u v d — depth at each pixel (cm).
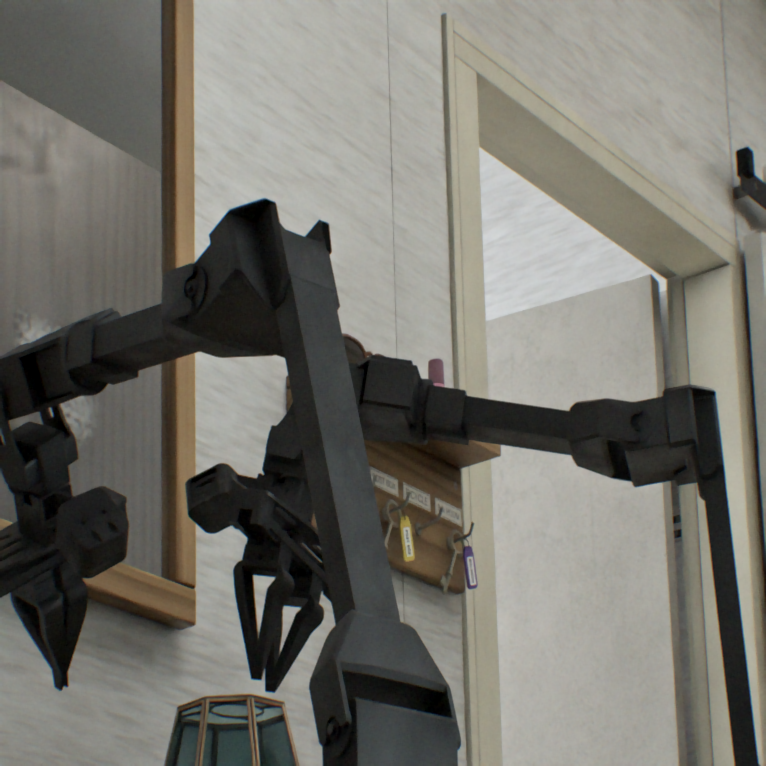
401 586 260.8
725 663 189.8
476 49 339.0
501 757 311.4
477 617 312.4
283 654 199.2
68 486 183.2
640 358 404.0
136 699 219.7
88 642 215.4
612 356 407.0
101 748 214.4
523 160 363.3
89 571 177.6
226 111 248.1
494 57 342.9
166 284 160.3
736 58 420.9
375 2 277.4
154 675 222.4
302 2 264.1
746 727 188.2
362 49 273.2
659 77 392.0
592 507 402.8
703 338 401.3
